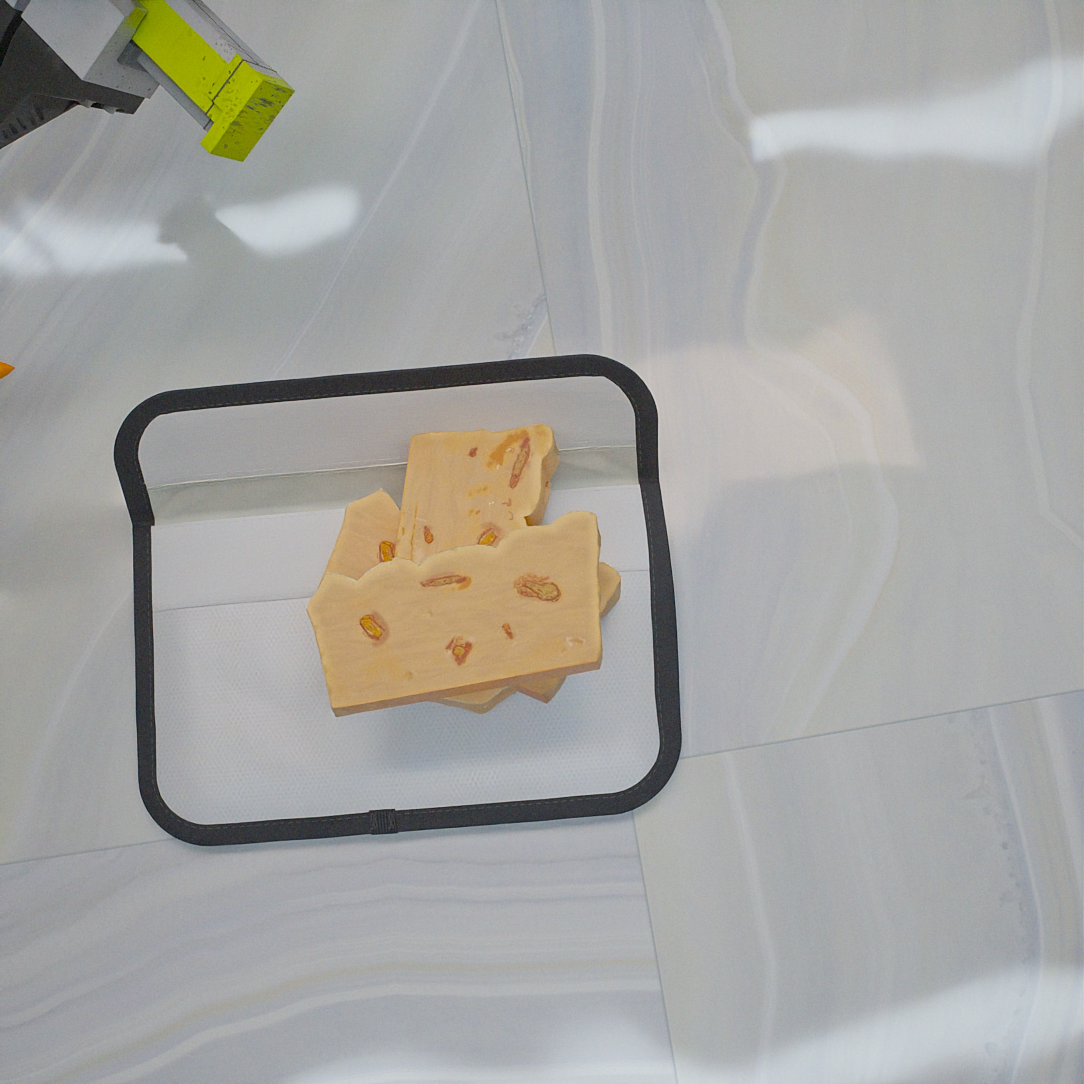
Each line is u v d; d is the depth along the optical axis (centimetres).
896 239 71.0
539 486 63.7
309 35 74.4
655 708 65.3
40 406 70.3
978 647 66.4
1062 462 68.3
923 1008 62.9
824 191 71.7
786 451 68.7
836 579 67.3
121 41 53.9
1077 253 70.6
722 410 69.3
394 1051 63.1
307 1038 63.3
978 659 66.3
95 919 64.7
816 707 66.0
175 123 73.5
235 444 66.2
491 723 65.0
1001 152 71.9
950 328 69.9
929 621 66.7
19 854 65.5
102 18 53.4
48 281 71.7
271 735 65.2
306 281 71.3
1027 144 72.0
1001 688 66.0
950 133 72.2
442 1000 63.6
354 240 71.8
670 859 64.7
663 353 70.0
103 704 66.9
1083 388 69.0
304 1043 63.3
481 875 64.7
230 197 72.5
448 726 65.1
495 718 65.1
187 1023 63.6
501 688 61.6
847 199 71.6
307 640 66.1
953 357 69.6
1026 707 65.7
